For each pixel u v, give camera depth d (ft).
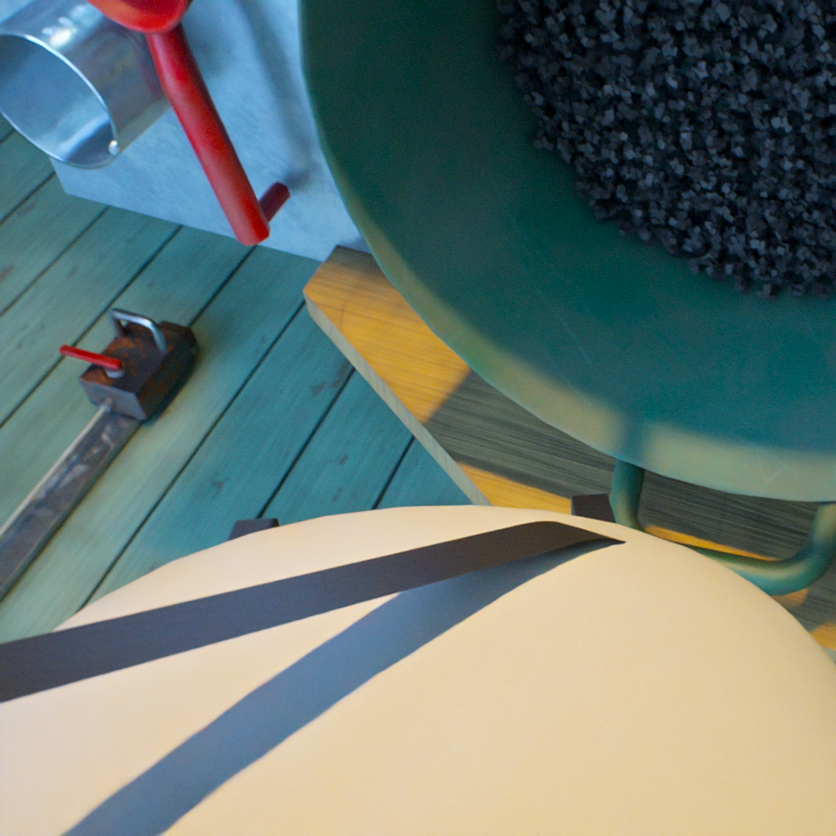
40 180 4.778
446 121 1.281
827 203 1.377
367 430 3.985
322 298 1.743
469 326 1.329
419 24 1.177
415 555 0.199
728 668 0.205
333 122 1.107
